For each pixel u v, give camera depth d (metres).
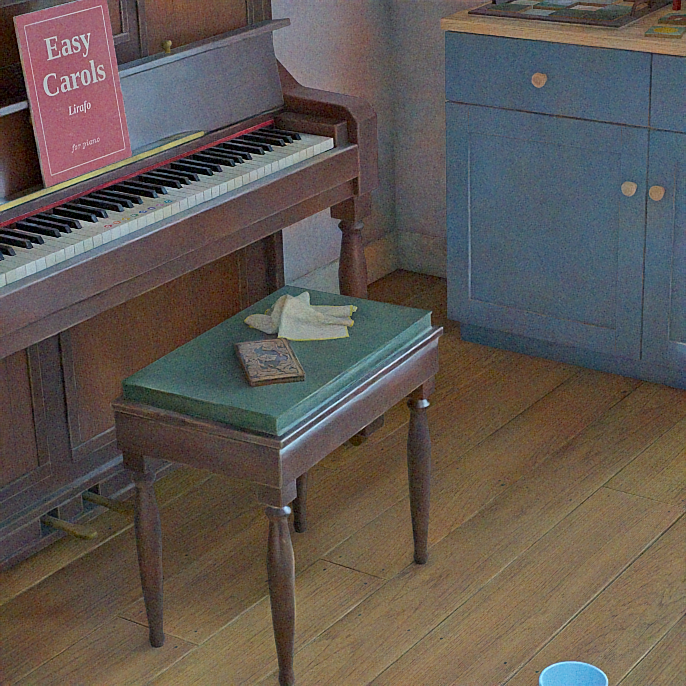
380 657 3.102
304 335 3.116
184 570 3.419
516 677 3.029
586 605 3.251
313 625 3.210
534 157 4.120
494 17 4.099
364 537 3.515
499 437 3.930
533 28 3.998
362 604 3.273
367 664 3.082
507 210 4.213
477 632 3.169
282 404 2.852
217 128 3.498
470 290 4.354
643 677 3.018
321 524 3.573
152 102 3.343
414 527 3.377
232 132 3.545
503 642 3.135
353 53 4.630
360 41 4.646
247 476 2.871
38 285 2.891
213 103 3.486
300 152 3.487
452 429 3.979
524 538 3.491
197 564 3.436
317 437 2.915
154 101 3.348
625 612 3.217
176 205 3.197
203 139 3.472
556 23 4.017
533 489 3.688
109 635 3.201
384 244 4.906
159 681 3.054
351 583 3.347
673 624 3.175
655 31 3.876
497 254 4.272
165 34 3.434
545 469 3.774
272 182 3.376
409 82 4.780
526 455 3.841
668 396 4.110
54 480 3.457
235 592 3.330
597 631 3.160
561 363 4.315
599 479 3.721
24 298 2.869
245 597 3.311
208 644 3.161
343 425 2.987
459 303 4.378
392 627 3.194
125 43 3.345
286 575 2.926
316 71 4.506
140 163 3.329
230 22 3.595
